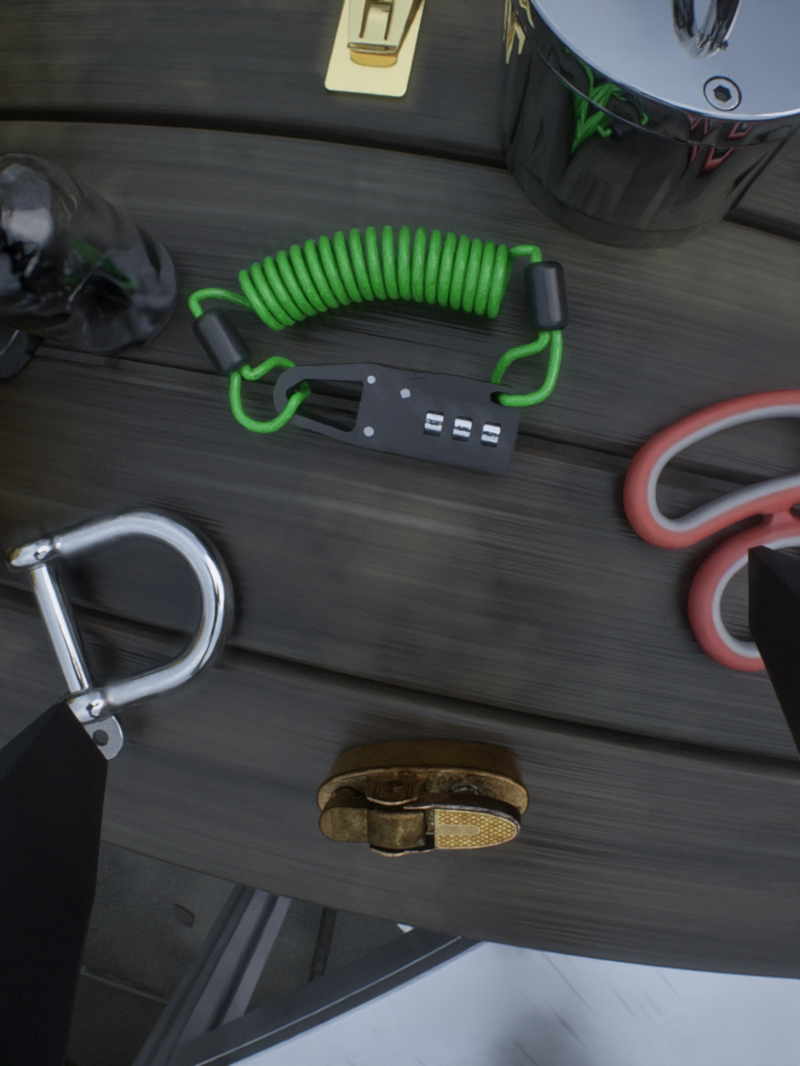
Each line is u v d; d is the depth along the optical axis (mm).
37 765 68
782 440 196
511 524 205
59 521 216
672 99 116
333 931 998
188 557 202
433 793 177
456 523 206
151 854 221
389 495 207
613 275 198
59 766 71
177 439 211
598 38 116
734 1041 304
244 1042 348
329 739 213
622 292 198
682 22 114
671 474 918
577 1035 310
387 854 171
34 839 64
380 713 211
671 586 202
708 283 195
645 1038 307
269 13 200
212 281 207
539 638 206
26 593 233
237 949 508
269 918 572
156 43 203
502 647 207
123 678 204
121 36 204
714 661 202
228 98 203
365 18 196
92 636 217
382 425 191
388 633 210
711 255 195
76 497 215
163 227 207
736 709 202
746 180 149
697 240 195
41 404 214
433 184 200
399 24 192
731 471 199
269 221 205
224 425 210
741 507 187
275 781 215
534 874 210
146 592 215
